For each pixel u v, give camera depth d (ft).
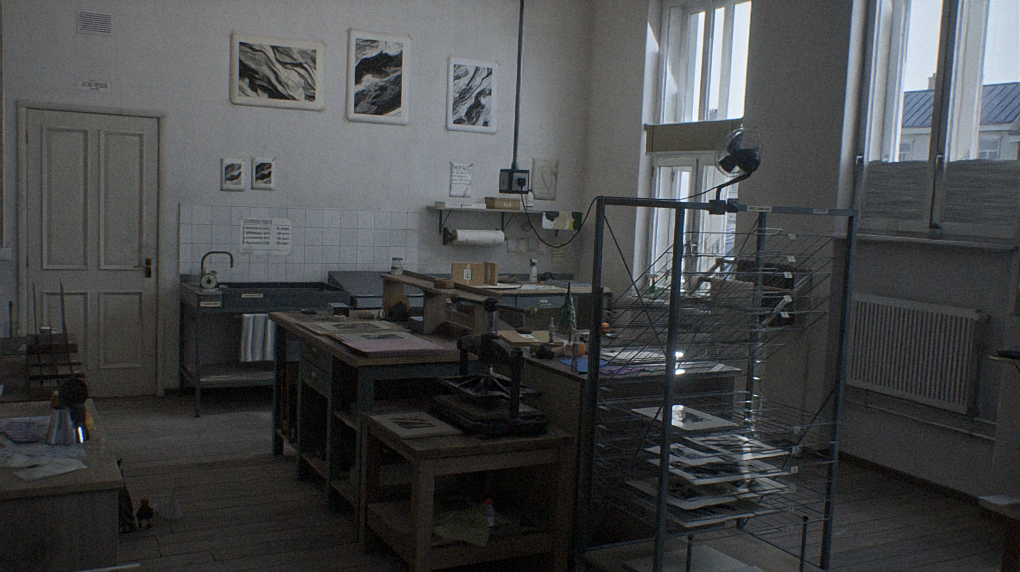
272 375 23.409
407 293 24.948
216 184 24.482
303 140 25.417
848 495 18.582
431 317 17.357
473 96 27.598
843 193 20.747
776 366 22.353
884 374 19.751
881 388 19.815
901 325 19.362
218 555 14.151
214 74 24.159
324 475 16.518
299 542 14.819
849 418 21.011
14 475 8.179
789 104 21.927
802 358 21.622
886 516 17.406
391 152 26.621
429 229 27.421
